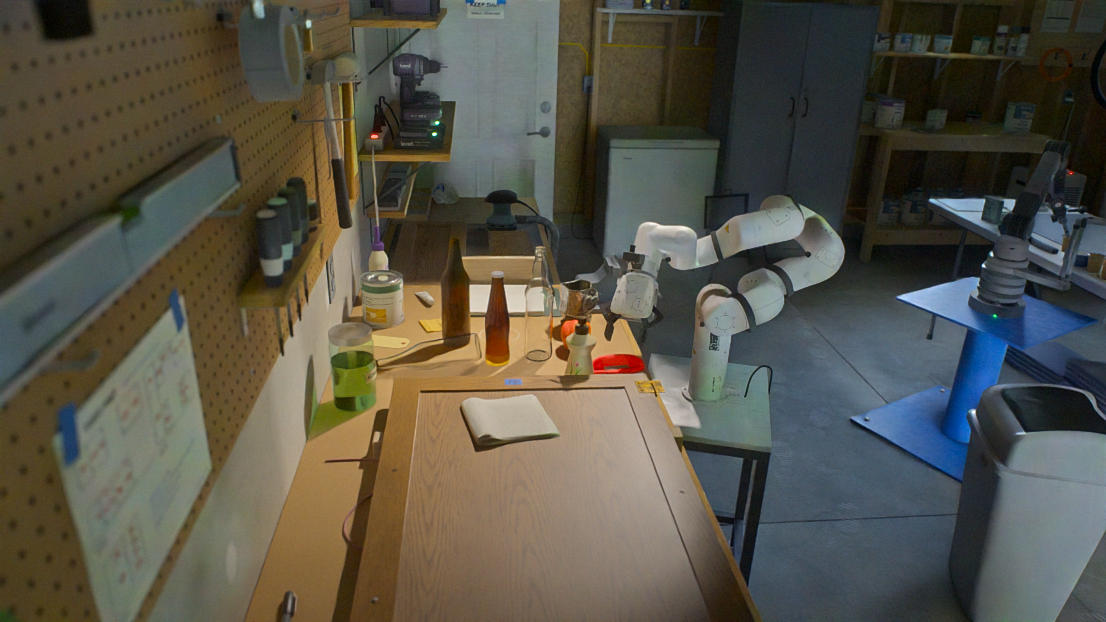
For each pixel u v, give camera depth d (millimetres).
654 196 5100
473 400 1559
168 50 785
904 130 5220
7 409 505
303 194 1181
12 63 513
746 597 1172
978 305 3046
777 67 4948
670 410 2020
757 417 1999
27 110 531
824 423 3398
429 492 1305
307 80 1461
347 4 1944
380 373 1801
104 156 645
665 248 1873
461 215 3225
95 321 628
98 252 579
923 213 5422
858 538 2687
